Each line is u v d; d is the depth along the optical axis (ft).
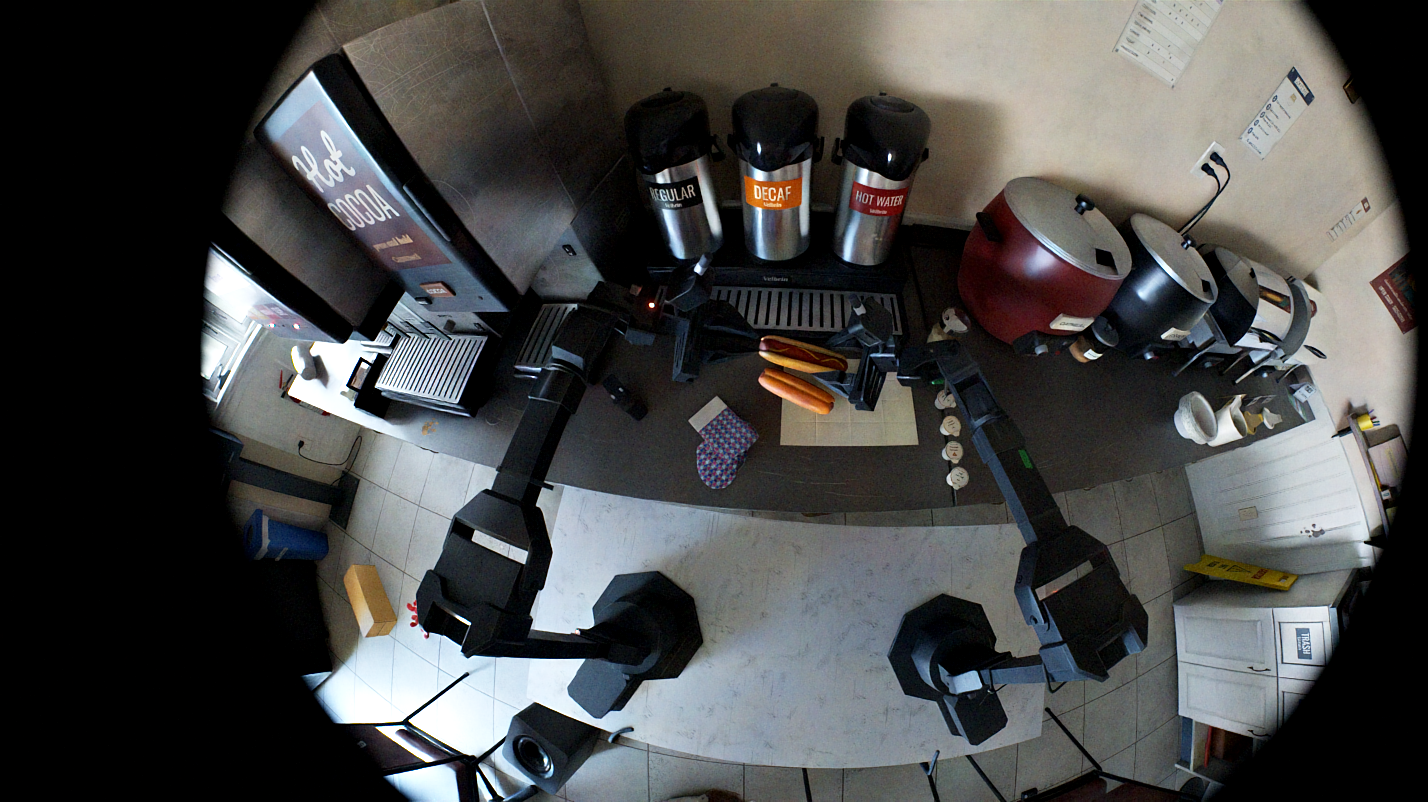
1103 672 0.417
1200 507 3.933
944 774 2.194
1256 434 1.868
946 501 1.664
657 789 1.925
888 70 1.595
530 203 1.160
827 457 1.777
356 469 3.293
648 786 1.931
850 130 1.415
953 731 1.111
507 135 0.924
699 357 1.258
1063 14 1.089
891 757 1.055
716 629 1.453
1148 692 2.353
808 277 2.168
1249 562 2.541
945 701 1.215
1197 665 2.111
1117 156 1.799
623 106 1.729
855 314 1.241
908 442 1.840
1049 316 1.702
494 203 0.952
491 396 1.775
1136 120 1.507
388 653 1.841
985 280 1.925
